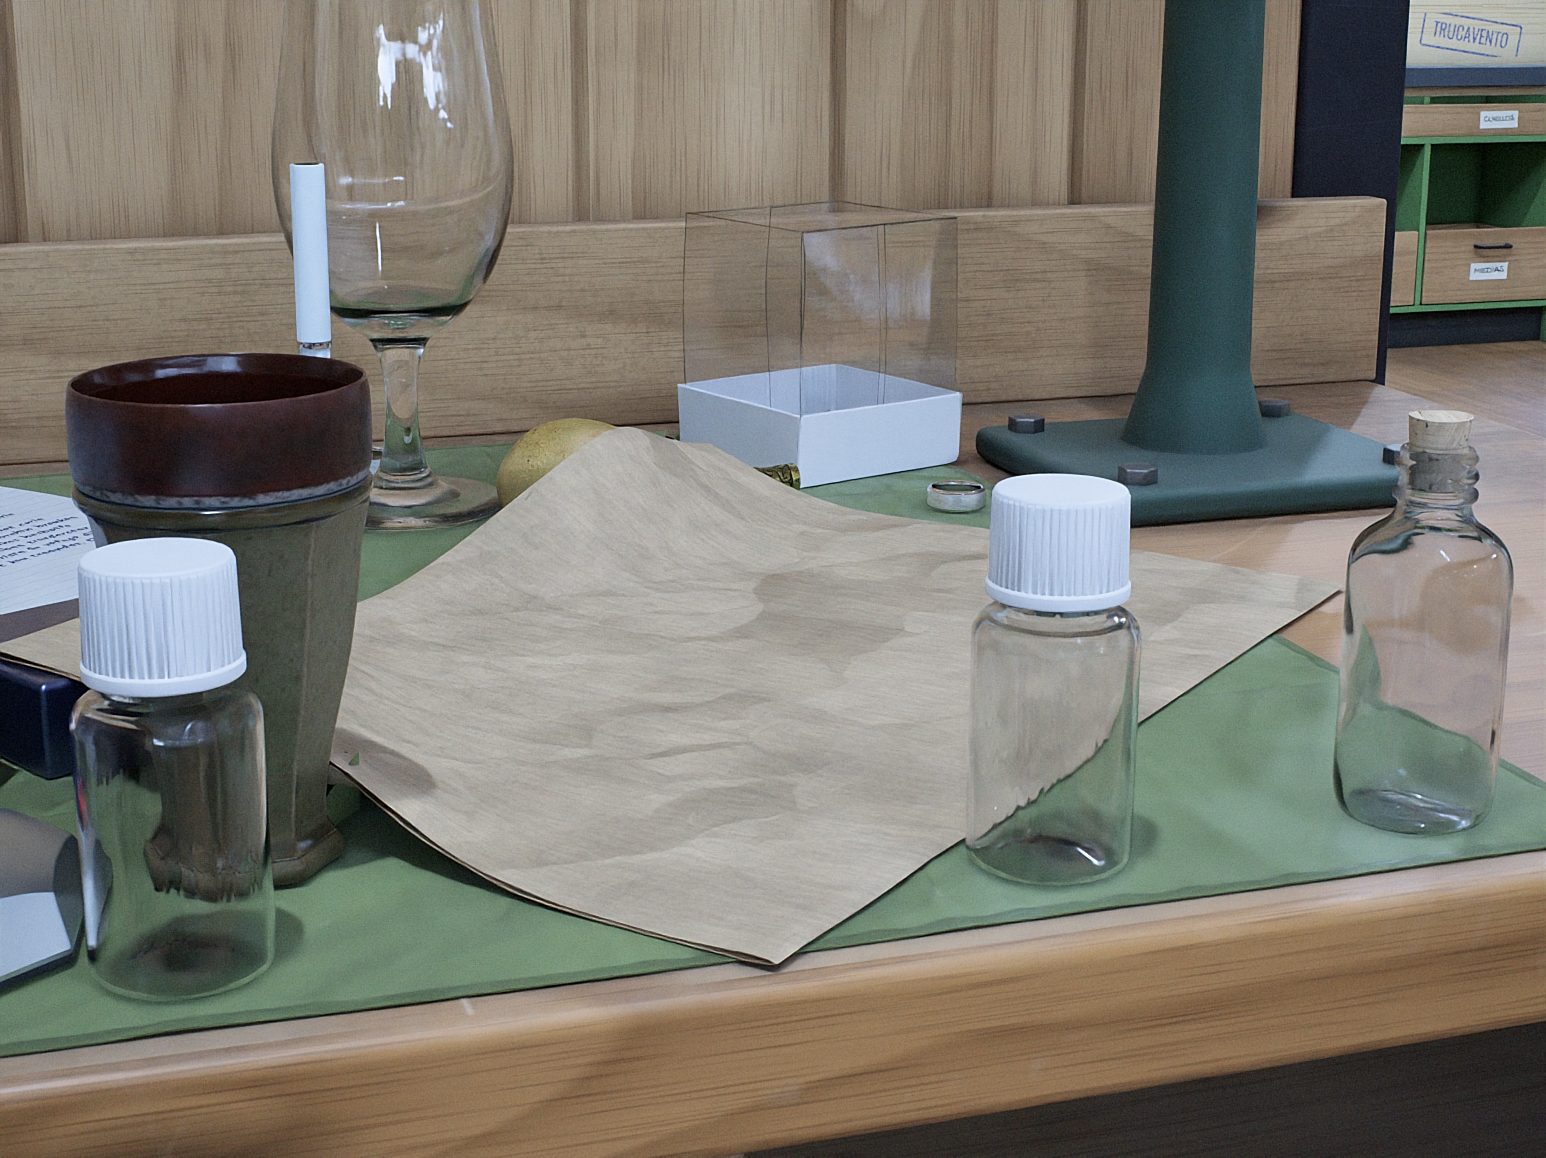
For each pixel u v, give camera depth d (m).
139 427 0.509
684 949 0.521
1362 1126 0.842
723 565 0.824
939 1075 0.524
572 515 0.820
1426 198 6.468
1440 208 6.914
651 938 0.527
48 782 0.618
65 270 0.980
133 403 0.509
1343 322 1.180
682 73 1.063
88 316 0.988
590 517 0.821
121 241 0.991
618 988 0.504
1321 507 0.918
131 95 0.991
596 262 1.051
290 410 0.514
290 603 0.530
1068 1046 0.533
